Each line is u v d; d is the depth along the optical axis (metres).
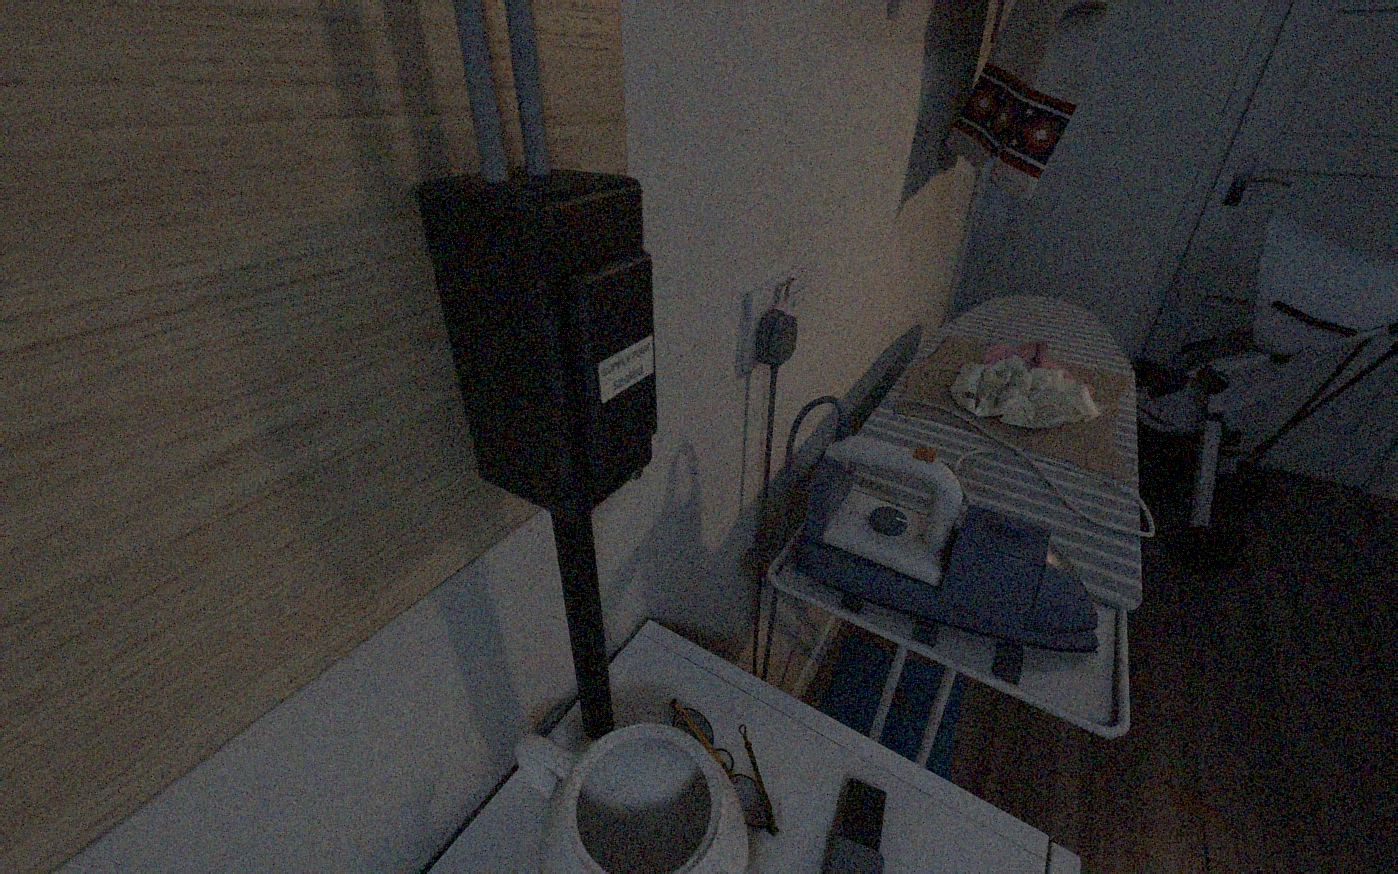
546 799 0.389
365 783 0.338
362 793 0.338
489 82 0.230
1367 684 1.457
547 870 0.331
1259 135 1.894
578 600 0.377
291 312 0.225
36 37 0.155
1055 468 0.758
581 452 0.282
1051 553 0.503
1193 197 2.031
